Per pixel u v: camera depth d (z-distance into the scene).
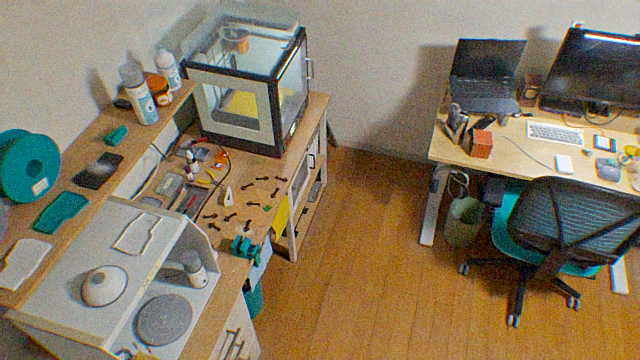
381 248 2.526
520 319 2.258
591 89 1.982
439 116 2.174
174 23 1.893
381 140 2.917
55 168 1.356
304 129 2.112
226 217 1.780
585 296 2.340
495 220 2.108
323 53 2.558
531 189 1.668
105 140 1.460
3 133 1.237
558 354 2.146
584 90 1.995
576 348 2.165
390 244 2.543
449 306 2.302
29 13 1.240
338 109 2.831
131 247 1.298
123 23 1.601
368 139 2.945
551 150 2.027
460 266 2.398
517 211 1.776
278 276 2.410
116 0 1.544
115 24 1.564
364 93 2.680
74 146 1.475
